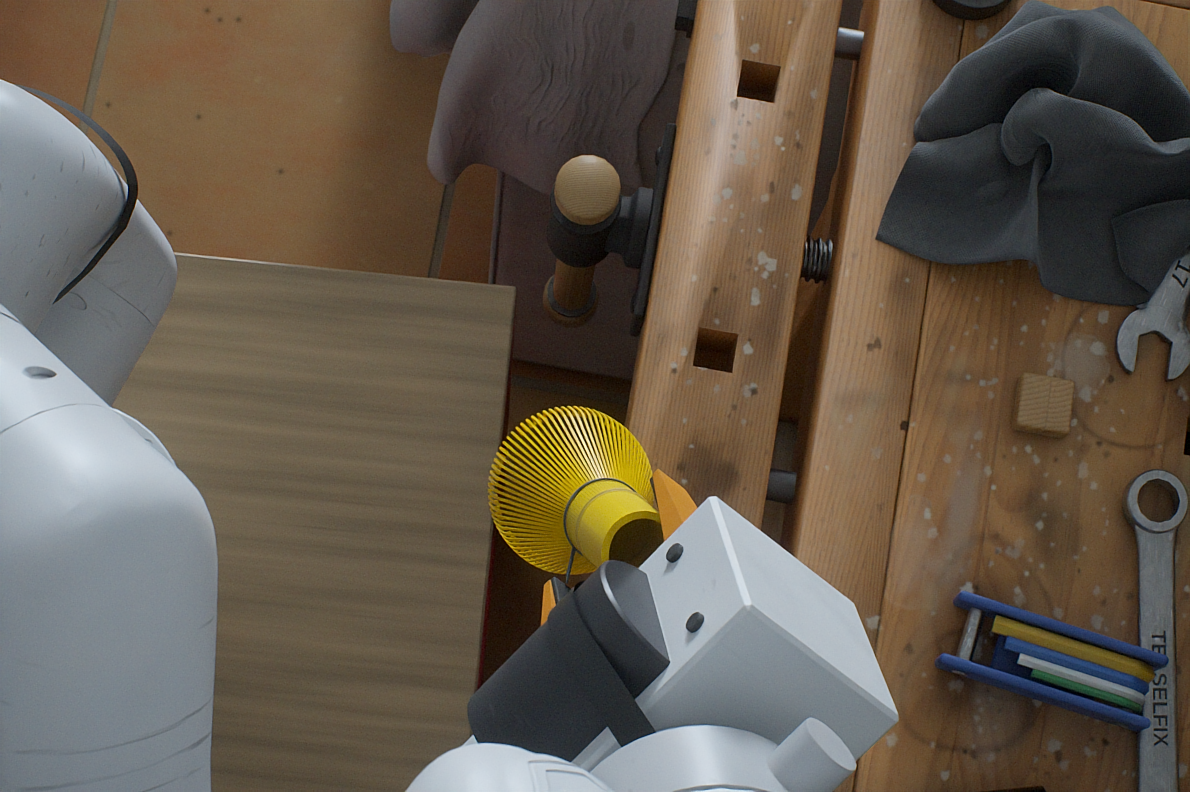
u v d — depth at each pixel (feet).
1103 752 3.868
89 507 1.948
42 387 2.037
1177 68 4.111
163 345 4.420
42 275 3.125
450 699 4.313
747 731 2.180
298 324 4.439
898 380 3.977
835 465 3.943
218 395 4.406
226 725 4.285
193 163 6.919
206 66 6.979
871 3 4.219
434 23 5.257
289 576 4.345
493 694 2.305
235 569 4.343
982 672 3.788
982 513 3.938
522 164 5.567
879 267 4.015
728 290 3.995
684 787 2.092
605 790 1.843
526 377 6.838
